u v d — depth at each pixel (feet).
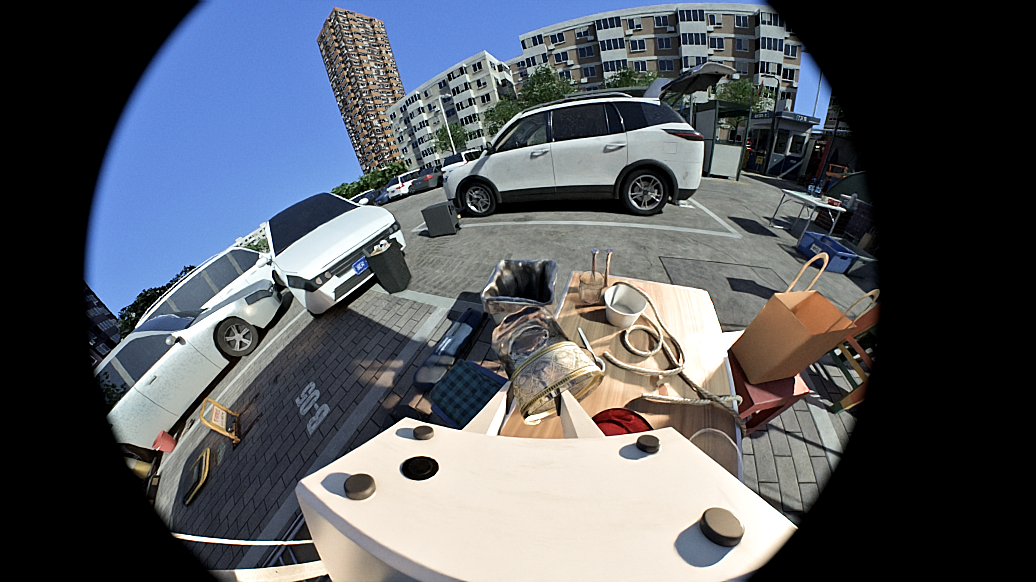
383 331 4.999
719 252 3.704
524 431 1.076
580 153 6.533
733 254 3.409
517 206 11.279
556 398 0.412
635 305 1.486
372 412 3.051
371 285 7.575
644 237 5.455
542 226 7.970
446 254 7.987
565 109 6.326
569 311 1.804
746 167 12.334
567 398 0.346
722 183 8.798
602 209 8.201
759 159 9.685
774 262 2.458
